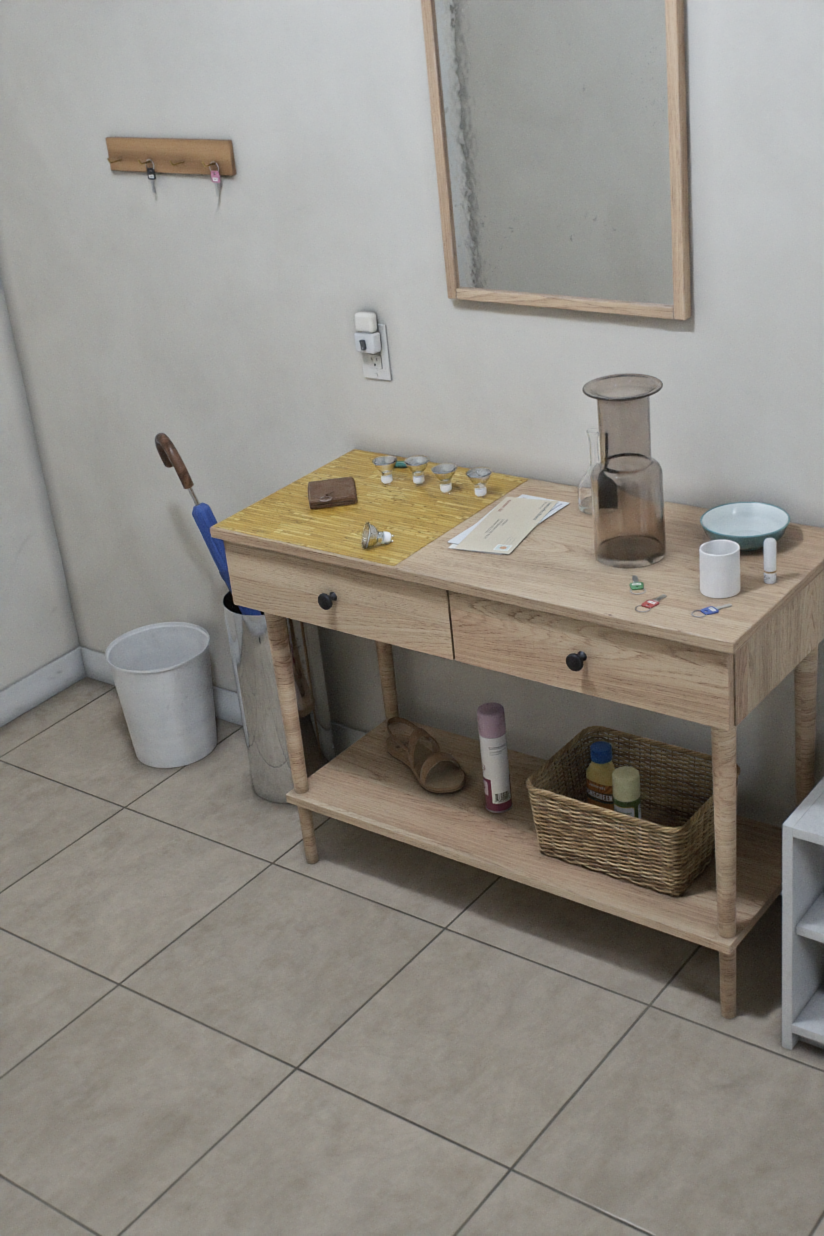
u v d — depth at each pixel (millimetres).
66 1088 2843
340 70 2965
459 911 3187
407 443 3246
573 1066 2758
